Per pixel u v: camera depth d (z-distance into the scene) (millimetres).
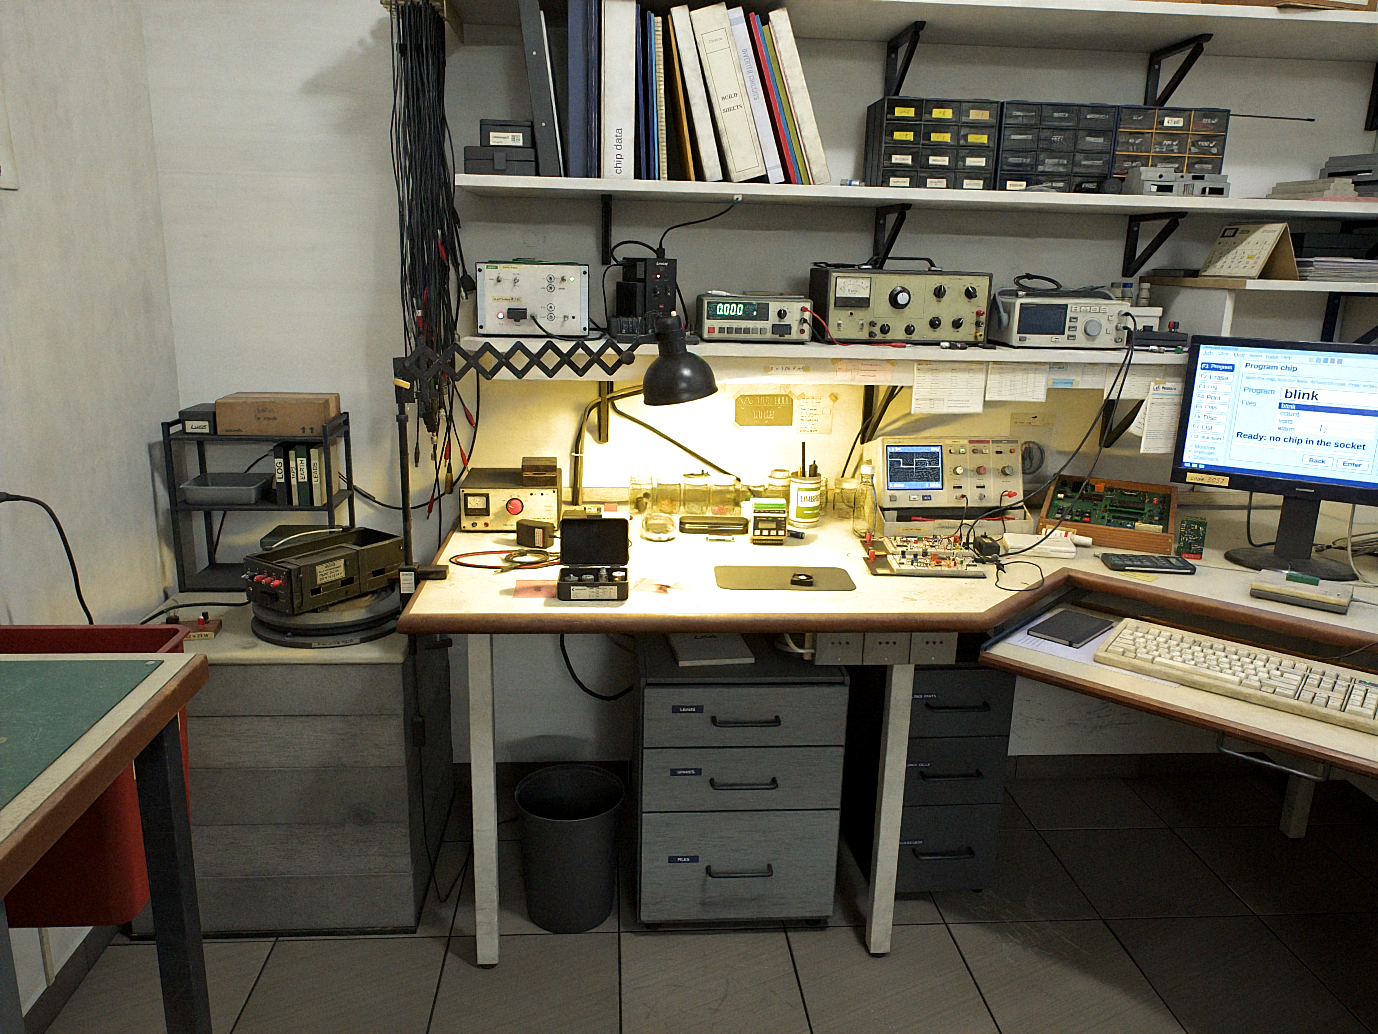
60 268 1774
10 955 750
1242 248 2067
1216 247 2143
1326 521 2401
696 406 2362
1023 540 2077
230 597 2134
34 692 967
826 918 2036
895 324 2049
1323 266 1995
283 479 2130
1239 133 2297
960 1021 1811
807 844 1971
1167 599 1848
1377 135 2314
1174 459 2043
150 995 1824
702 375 1833
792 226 2276
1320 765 2556
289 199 2184
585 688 2320
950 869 2126
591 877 1988
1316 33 2015
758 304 1994
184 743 1320
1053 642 1827
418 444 2189
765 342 2056
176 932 1105
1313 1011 1857
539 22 1840
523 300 1990
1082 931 2065
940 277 2032
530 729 2535
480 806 1824
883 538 2109
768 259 2290
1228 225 2141
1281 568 1963
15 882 729
